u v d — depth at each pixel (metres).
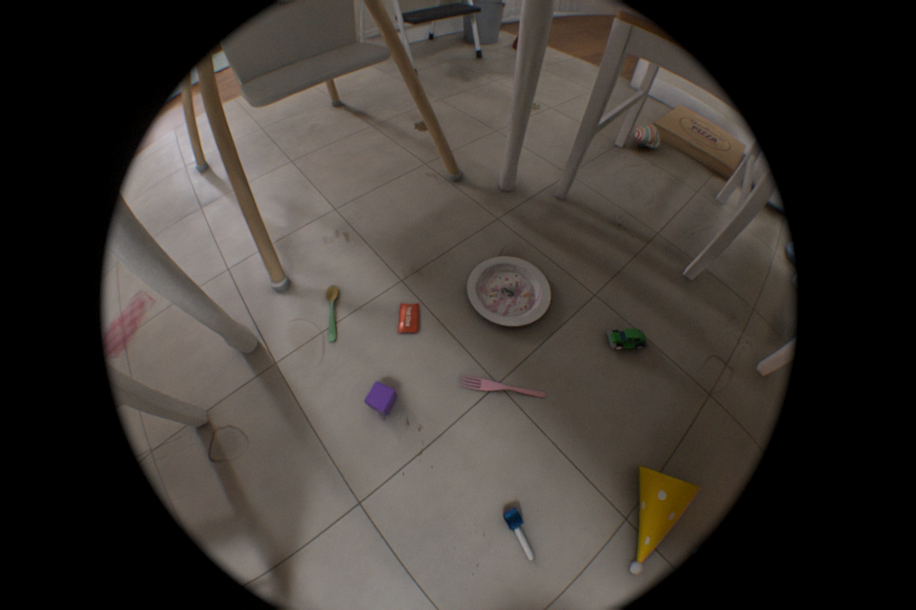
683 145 0.958
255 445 0.492
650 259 0.713
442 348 0.591
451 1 1.435
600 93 0.567
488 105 1.092
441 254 0.713
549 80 1.237
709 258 0.618
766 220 0.816
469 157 0.912
